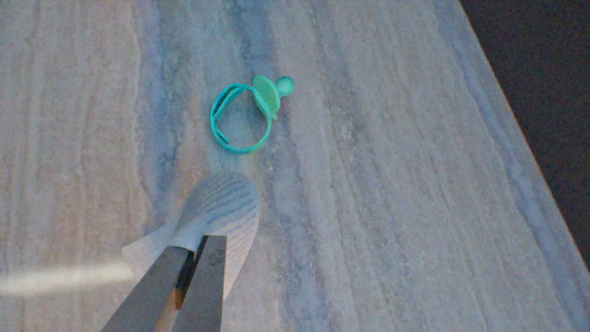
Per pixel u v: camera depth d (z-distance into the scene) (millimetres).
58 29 380
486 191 423
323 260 348
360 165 398
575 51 411
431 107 455
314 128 404
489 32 507
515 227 413
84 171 330
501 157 449
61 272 295
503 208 419
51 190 317
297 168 380
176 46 405
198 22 424
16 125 332
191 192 299
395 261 364
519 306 375
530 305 379
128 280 304
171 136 362
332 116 415
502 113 479
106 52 382
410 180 405
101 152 340
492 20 502
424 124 441
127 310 122
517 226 414
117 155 342
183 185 345
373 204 383
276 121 396
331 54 452
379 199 387
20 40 365
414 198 397
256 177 365
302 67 433
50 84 355
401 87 456
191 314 124
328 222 364
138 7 414
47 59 364
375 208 382
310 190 373
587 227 410
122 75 376
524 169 450
